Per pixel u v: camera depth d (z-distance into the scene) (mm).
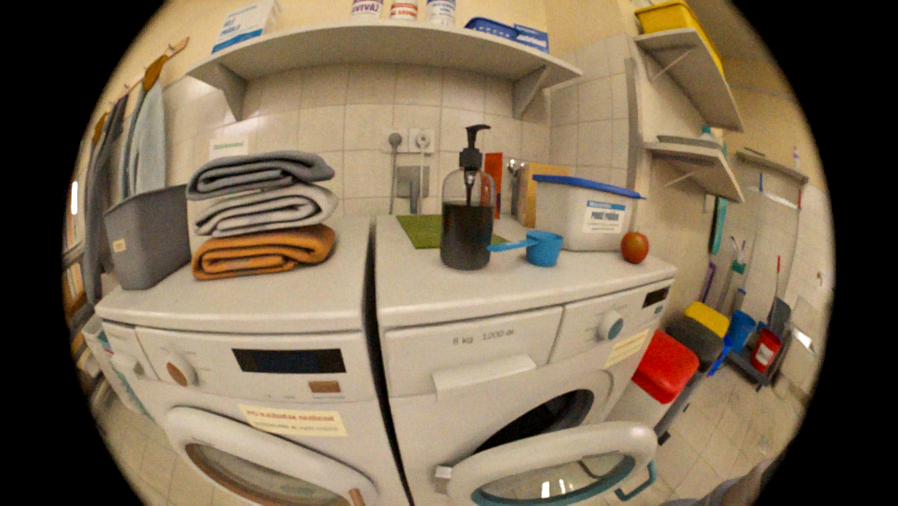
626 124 469
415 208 740
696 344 522
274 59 381
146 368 126
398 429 280
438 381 237
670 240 642
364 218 648
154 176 345
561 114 709
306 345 199
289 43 332
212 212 213
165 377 145
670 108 452
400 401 260
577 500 341
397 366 235
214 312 166
